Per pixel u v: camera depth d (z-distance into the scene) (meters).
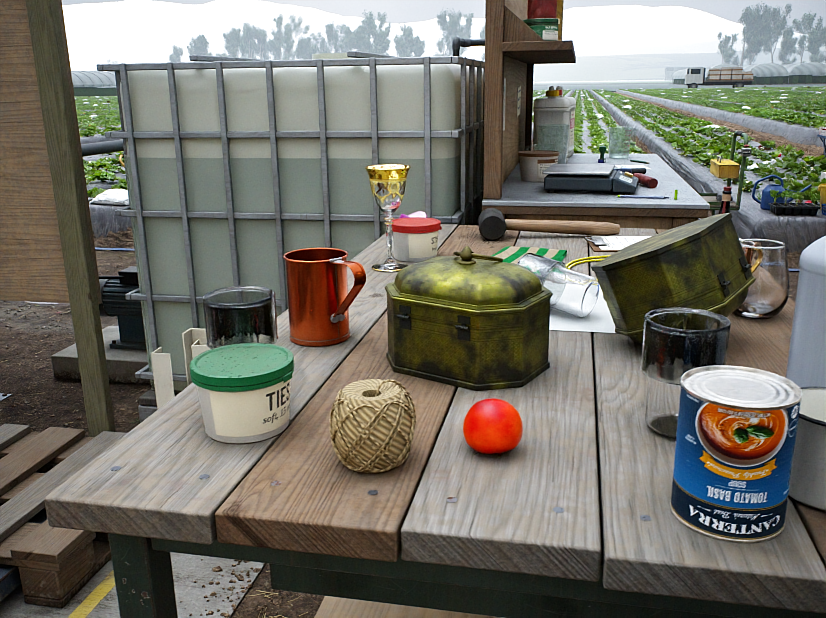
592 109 23.132
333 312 1.047
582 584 0.640
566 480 0.690
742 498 0.582
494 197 2.019
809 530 0.612
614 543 0.595
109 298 3.174
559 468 0.711
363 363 0.988
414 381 0.925
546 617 0.780
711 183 6.706
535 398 0.870
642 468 0.709
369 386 0.728
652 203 1.914
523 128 3.112
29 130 2.202
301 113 2.041
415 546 0.620
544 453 0.741
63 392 3.033
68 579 1.776
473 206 2.265
